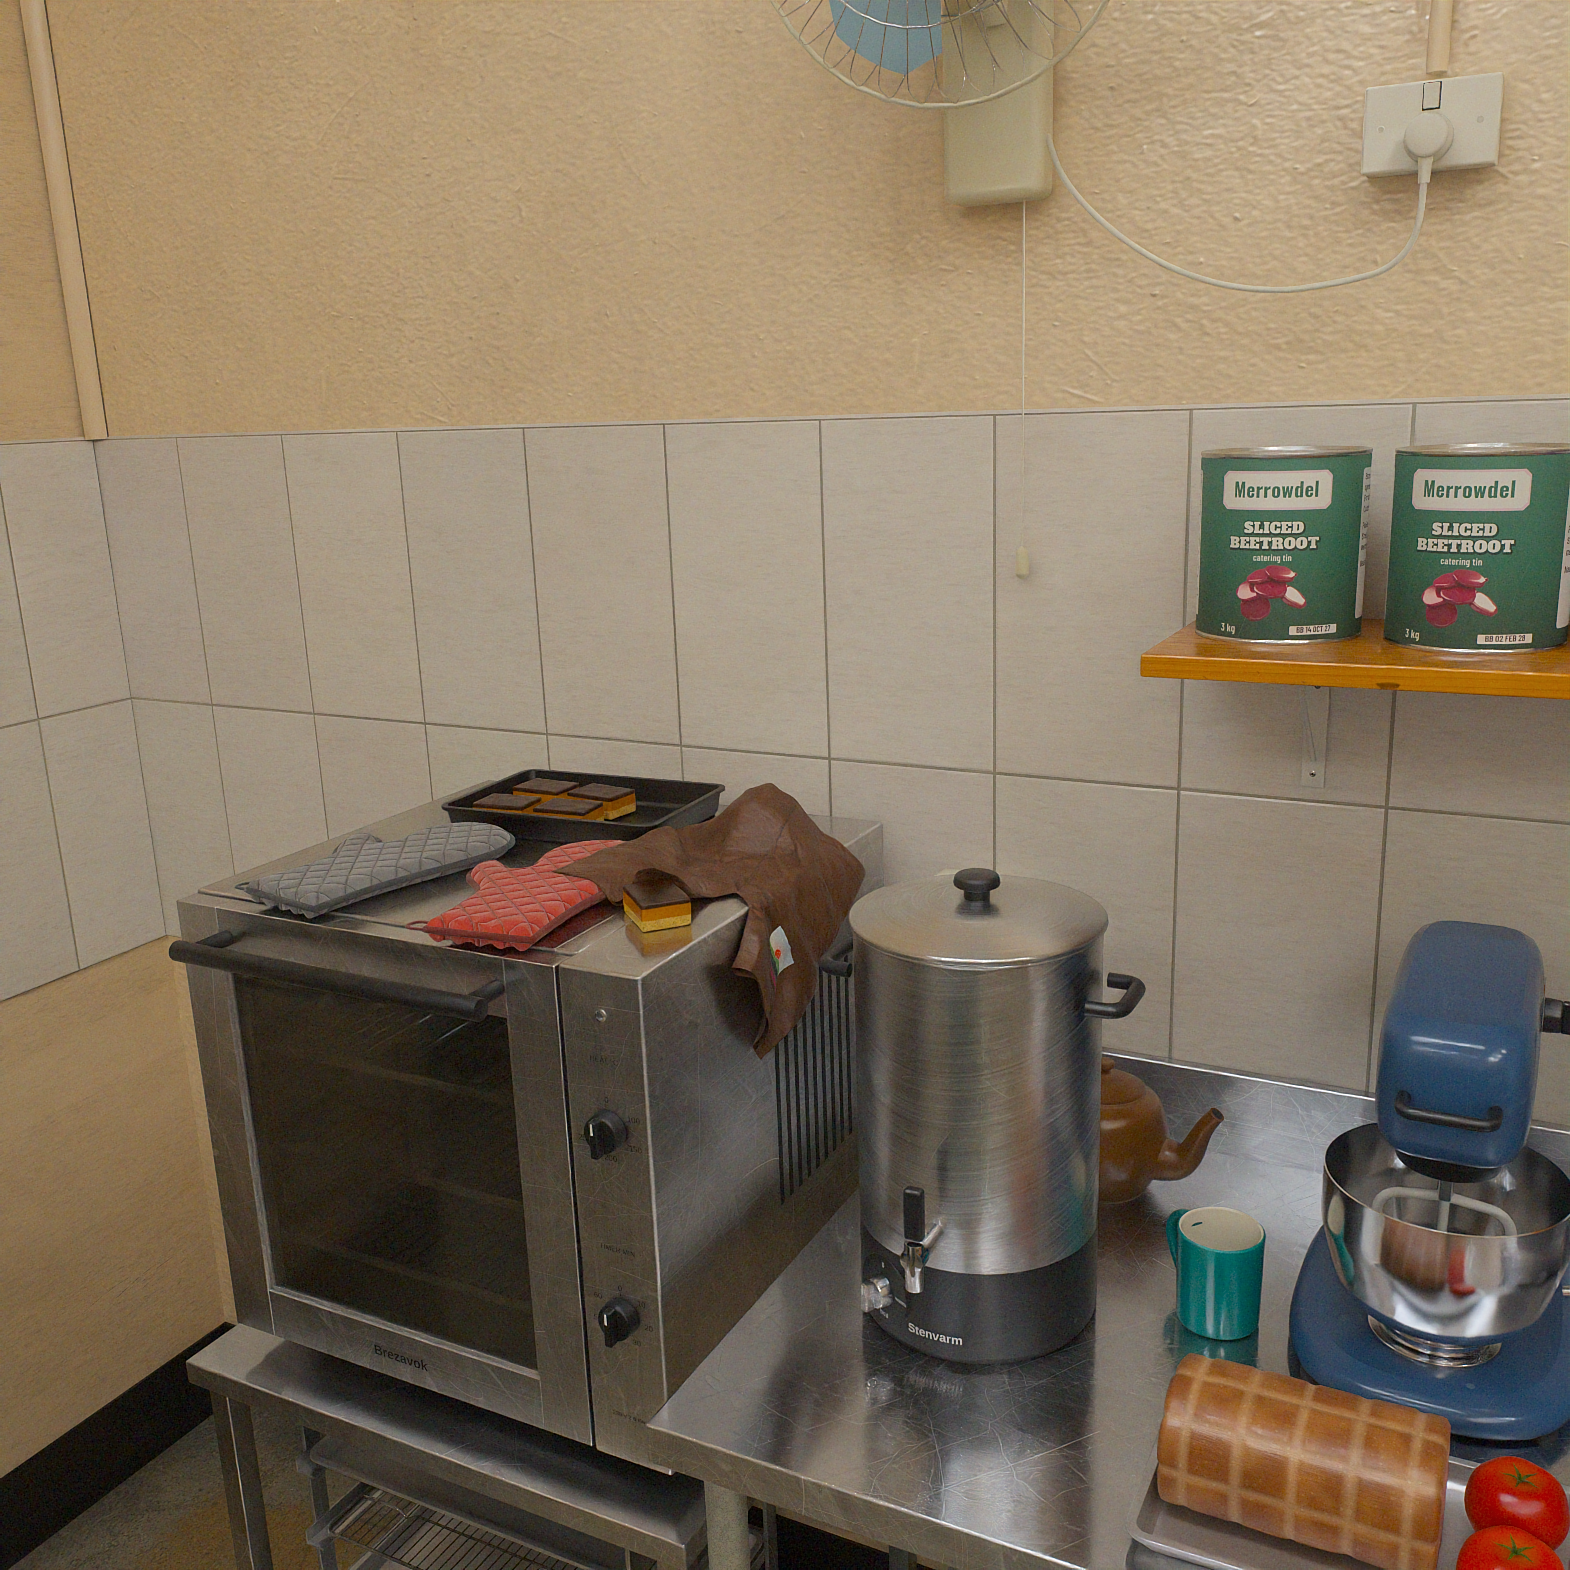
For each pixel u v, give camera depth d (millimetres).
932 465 1709
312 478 2147
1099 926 1322
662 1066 1394
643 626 1945
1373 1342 1318
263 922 1562
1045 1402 1311
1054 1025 1290
